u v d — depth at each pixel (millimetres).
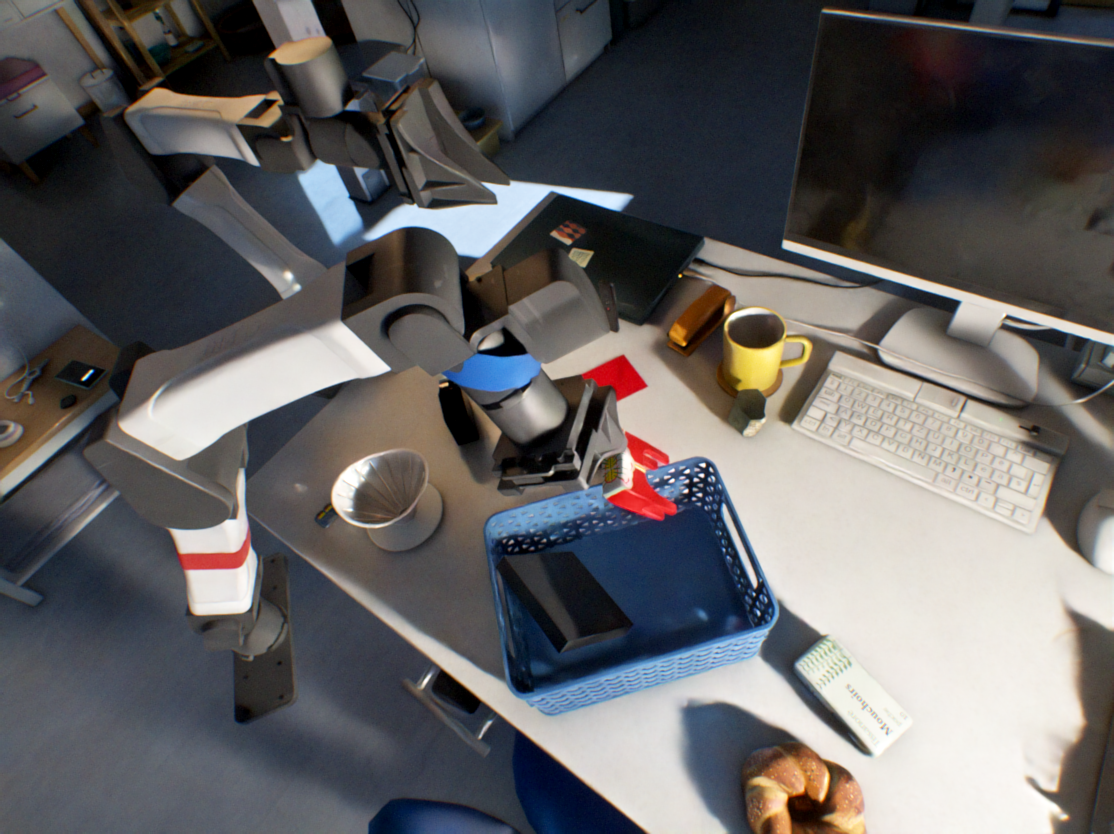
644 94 3087
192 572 597
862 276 2166
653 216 2519
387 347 403
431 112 642
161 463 440
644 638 713
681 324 935
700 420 886
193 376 415
